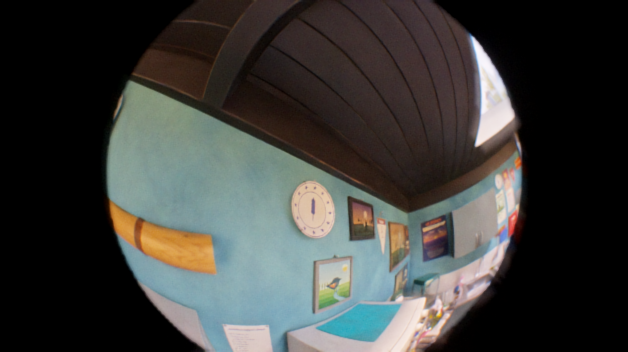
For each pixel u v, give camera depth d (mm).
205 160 303
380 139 760
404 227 1399
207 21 118
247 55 203
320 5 179
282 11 117
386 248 872
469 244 583
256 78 435
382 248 814
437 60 244
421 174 1092
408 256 1333
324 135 662
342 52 350
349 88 486
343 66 401
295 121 548
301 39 308
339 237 565
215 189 304
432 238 1241
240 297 219
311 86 487
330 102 555
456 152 737
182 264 113
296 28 267
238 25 123
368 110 575
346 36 289
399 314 224
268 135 440
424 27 134
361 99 527
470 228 662
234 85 301
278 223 403
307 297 346
